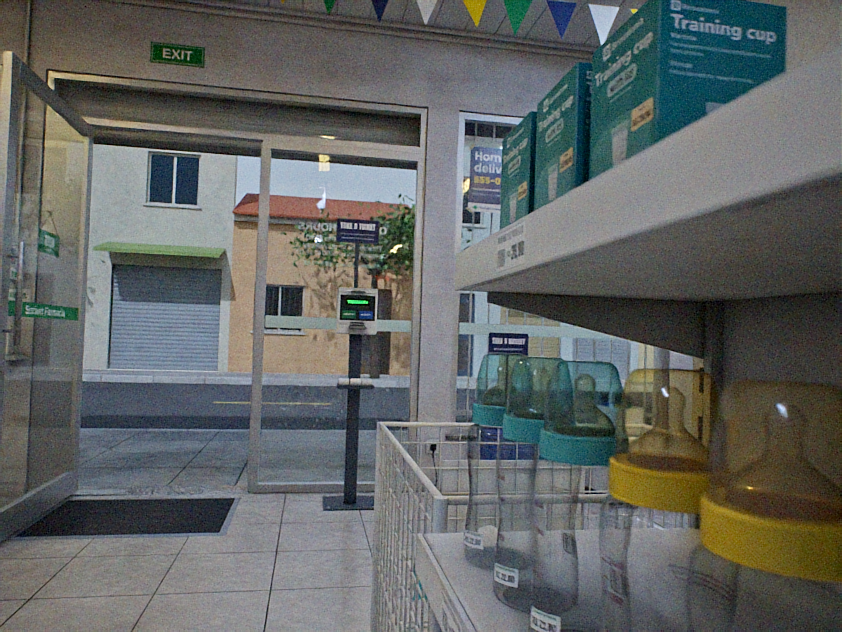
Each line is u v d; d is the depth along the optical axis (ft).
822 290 1.558
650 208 0.826
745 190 0.645
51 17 11.352
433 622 2.080
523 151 1.633
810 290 1.568
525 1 10.204
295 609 6.897
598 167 1.218
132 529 9.423
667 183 0.789
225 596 7.176
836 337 1.585
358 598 7.241
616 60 1.162
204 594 7.211
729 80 1.045
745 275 1.296
